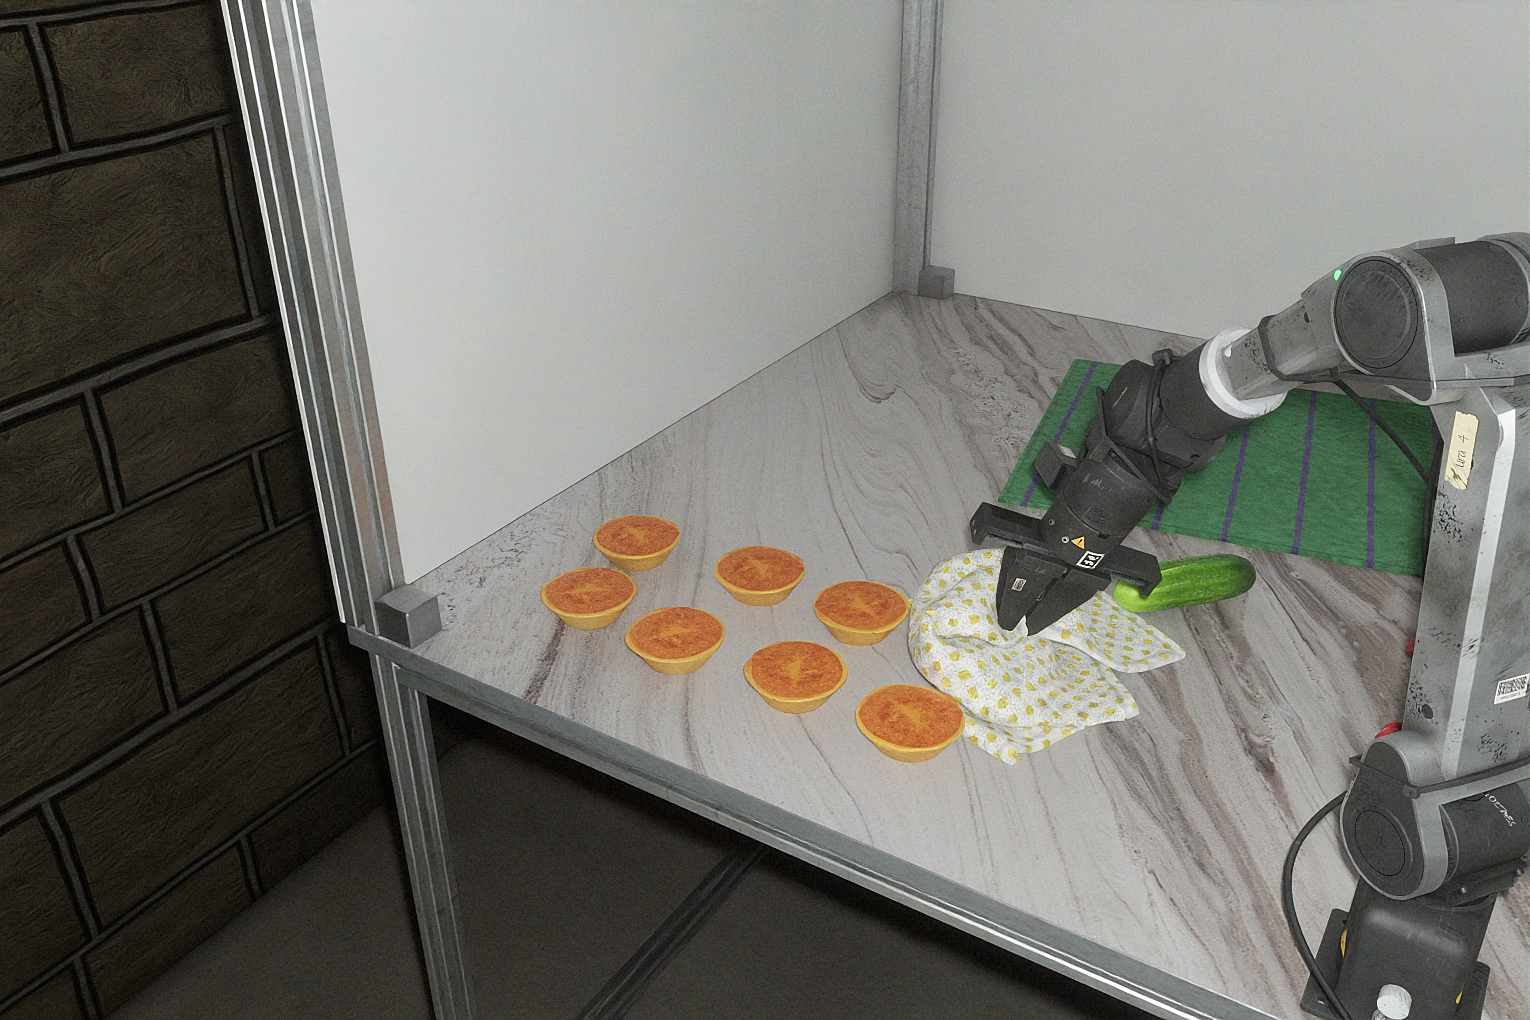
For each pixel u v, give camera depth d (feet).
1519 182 4.730
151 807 6.112
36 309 5.068
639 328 4.554
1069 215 5.696
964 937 6.598
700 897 5.893
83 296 5.219
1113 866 2.840
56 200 5.031
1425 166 4.872
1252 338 2.531
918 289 6.110
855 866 3.032
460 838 7.267
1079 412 4.911
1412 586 3.832
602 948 6.558
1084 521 3.069
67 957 5.913
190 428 5.794
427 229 3.606
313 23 2.981
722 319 4.992
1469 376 2.050
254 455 6.129
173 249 5.509
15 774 5.471
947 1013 6.186
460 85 3.577
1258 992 2.537
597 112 4.085
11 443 5.112
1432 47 4.706
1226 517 4.184
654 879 6.975
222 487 6.018
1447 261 2.083
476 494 4.049
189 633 6.057
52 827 5.684
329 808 7.137
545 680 3.464
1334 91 4.936
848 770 3.130
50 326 5.132
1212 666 3.490
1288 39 4.948
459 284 3.762
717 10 4.479
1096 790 3.058
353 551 3.539
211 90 5.482
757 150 4.906
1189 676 3.451
